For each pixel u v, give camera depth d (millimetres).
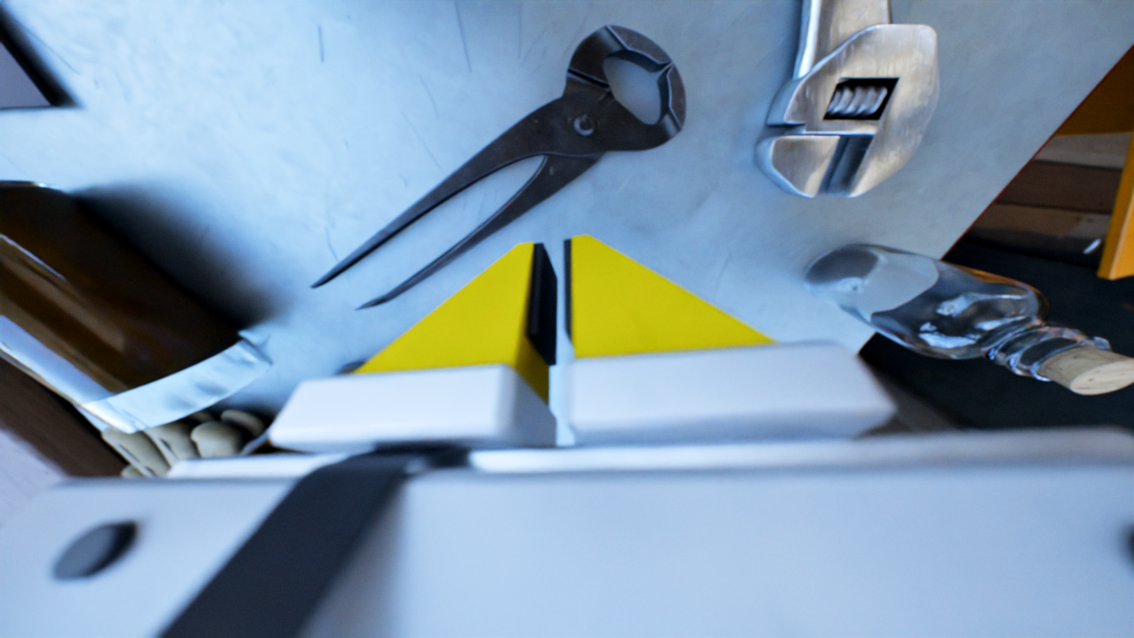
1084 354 92
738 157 148
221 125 143
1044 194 1042
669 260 178
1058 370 95
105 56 130
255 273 185
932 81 120
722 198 159
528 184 148
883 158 134
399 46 127
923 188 155
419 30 125
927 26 112
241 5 121
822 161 136
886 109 125
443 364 53
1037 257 680
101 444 299
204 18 123
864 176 138
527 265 71
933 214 162
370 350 217
